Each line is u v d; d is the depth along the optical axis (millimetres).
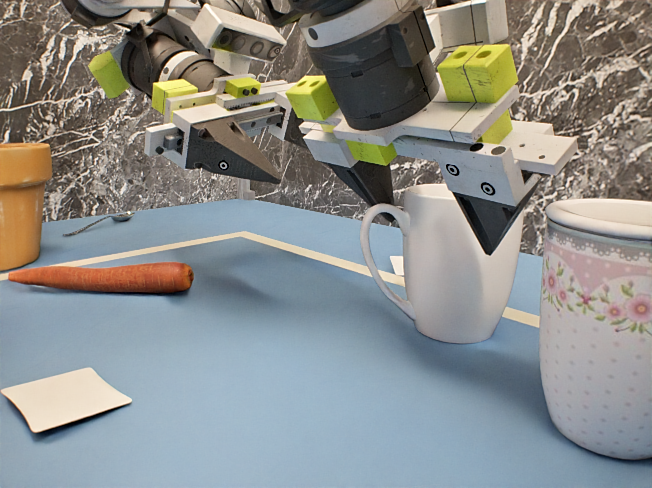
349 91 249
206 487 201
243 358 316
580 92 505
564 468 212
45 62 708
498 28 269
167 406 260
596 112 496
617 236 190
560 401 225
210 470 212
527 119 552
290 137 448
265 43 417
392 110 250
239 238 648
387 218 363
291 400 268
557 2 505
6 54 671
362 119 259
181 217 791
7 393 255
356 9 218
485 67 215
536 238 568
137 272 424
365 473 211
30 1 678
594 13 481
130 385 281
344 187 789
